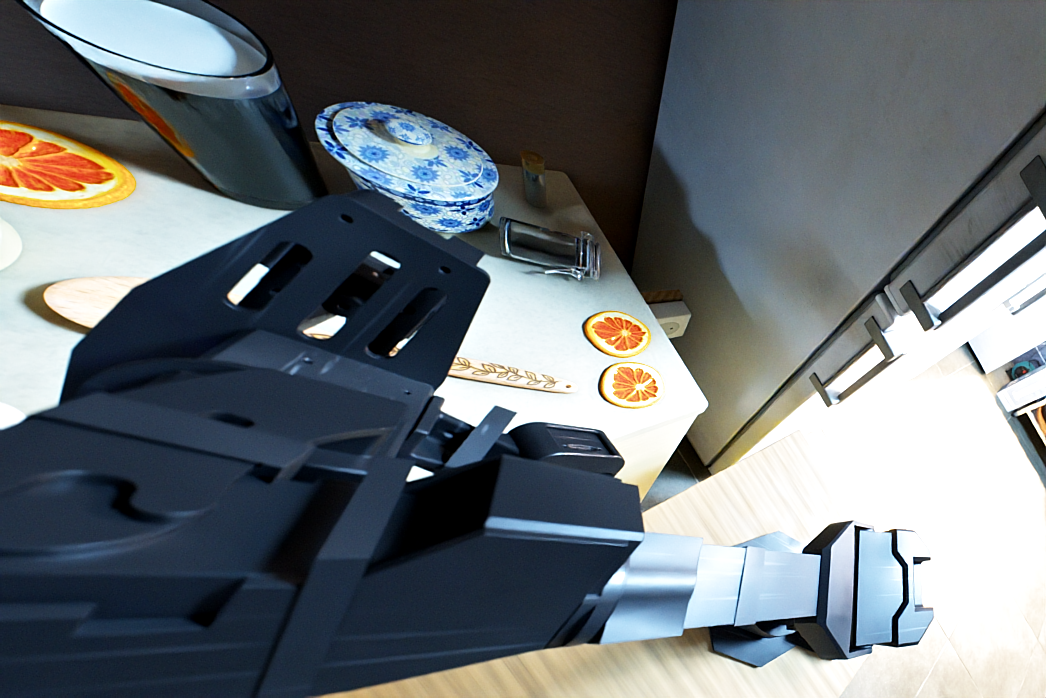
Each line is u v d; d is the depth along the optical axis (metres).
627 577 0.152
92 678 0.075
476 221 0.426
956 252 0.484
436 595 0.105
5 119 0.282
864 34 0.446
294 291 0.131
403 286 0.144
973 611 2.032
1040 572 2.609
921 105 0.440
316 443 0.107
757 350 0.846
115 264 0.290
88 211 0.290
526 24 0.556
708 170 0.706
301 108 0.513
